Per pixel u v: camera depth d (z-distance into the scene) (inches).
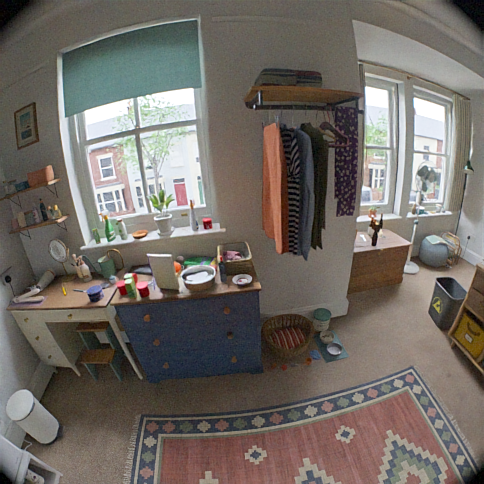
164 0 35.69
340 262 71.63
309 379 58.14
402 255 87.35
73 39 35.74
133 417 48.83
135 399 54.11
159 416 49.62
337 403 49.68
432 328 65.52
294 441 42.29
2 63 31.45
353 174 47.10
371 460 33.77
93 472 32.40
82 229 58.30
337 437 41.26
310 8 39.69
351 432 41.59
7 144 43.40
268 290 72.64
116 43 40.24
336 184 49.33
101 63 41.92
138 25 38.83
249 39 43.30
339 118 41.85
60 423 42.62
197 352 56.21
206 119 55.27
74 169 54.33
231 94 49.00
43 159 48.03
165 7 36.77
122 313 49.02
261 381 59.36
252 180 58.30
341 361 62.04
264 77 38.98
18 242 54.26
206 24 40.48
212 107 49.86
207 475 35.87
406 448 33.37
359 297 88.43
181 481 34.19
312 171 38.93
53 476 26.47
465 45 40.21
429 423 36.72
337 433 42.20
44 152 47.33
